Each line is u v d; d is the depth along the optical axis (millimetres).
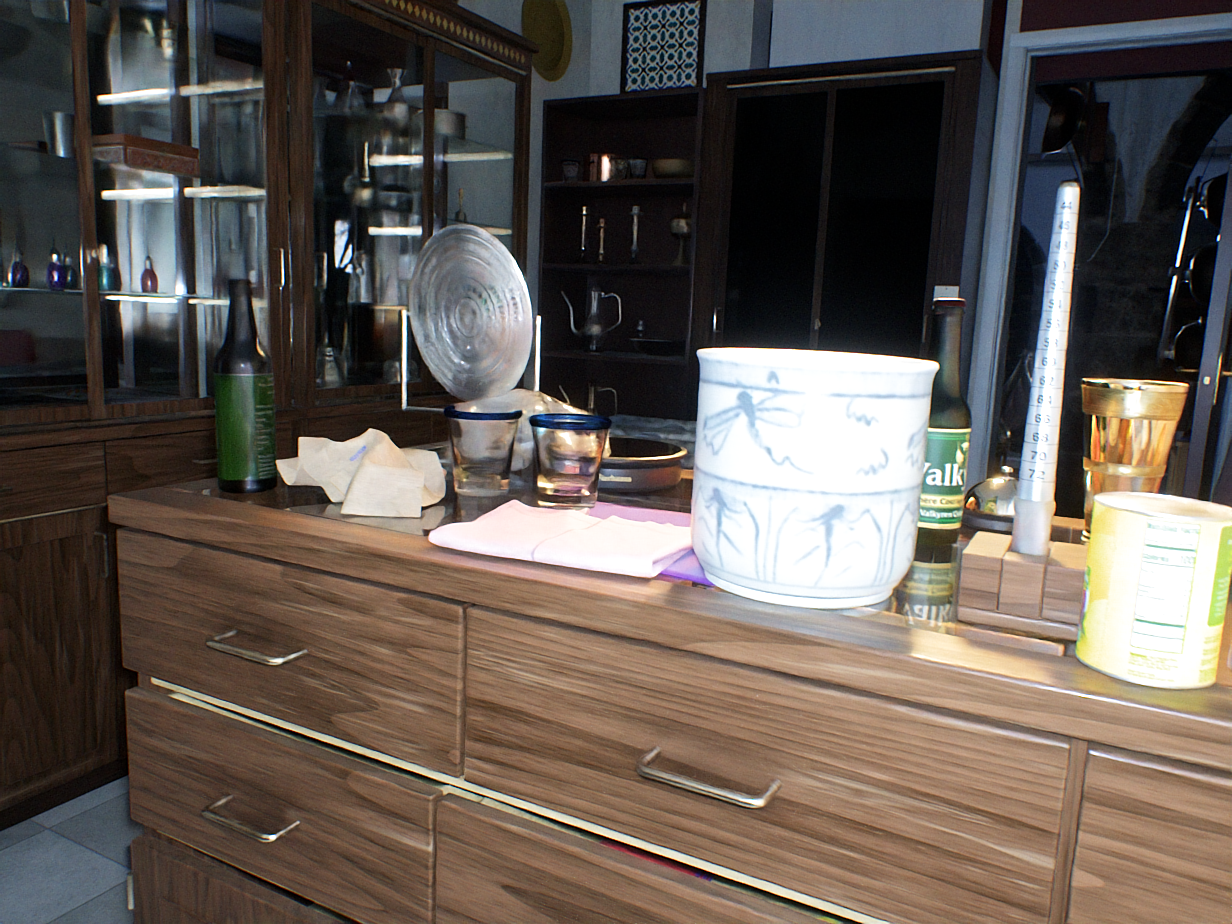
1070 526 991
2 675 1873
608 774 703
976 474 3719
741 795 614
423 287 1239
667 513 967
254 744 892
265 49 2270
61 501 1944
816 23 3810
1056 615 624
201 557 895
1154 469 875
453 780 804
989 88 3325
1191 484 2724
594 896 723
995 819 571
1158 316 5309
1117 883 543
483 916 780
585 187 3979
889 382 639
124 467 2059
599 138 4319
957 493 875
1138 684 552
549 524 849
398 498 915
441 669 768
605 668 692
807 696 619
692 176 3913
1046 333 635
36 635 1925
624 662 684
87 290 1950
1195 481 2717
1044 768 554
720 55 4013
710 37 4024
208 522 884
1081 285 5424
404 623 782
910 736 590
